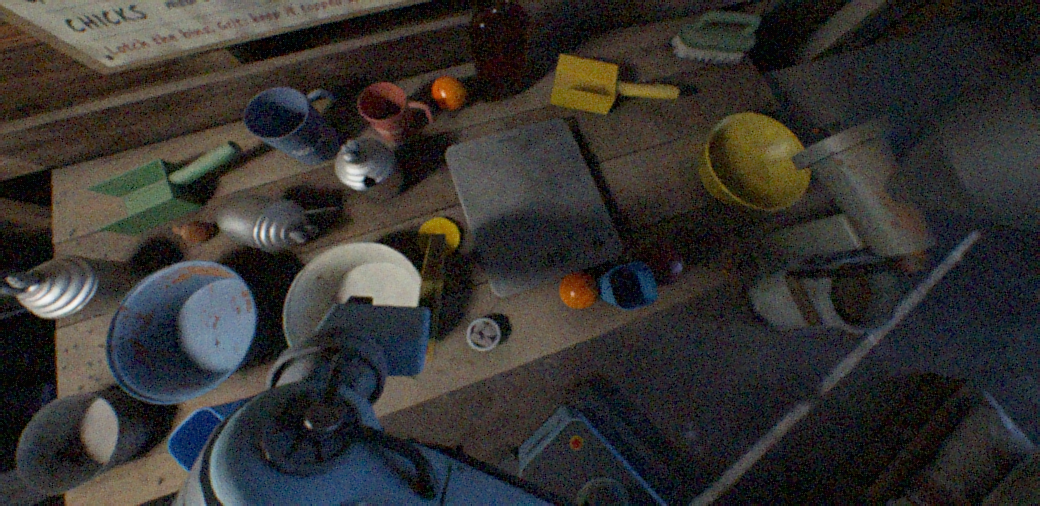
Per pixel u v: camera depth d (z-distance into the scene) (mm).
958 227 1557
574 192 501
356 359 175
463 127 544
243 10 373
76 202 465
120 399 377
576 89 576
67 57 422
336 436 127
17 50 396
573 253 476
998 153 220
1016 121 210
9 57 398
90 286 365
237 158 502
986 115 227
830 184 377
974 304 1454
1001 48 829
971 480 1024
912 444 1154
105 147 473
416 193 508
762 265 507
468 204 484
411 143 529
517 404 1211
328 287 448
